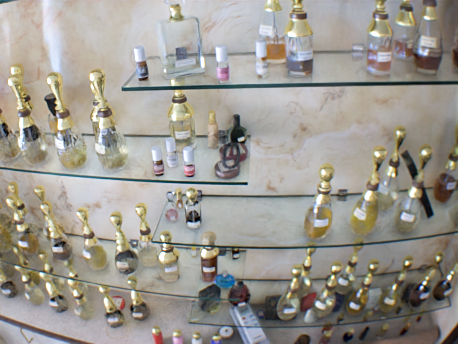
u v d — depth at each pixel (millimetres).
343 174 922
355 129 861
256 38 865
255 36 864
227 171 802
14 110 1204
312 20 798
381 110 815
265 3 823
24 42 1083
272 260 1126
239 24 865
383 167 869
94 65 1039
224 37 891
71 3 984
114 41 990
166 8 908
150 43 960
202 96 973
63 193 1289
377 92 802
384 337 869
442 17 656
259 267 1156
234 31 876
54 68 1085
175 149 878
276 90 899
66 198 1295
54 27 1030
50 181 1285
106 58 1018
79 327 1272
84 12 983
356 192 928
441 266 881
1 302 1420
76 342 1199
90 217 1297
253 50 879
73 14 995
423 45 562
